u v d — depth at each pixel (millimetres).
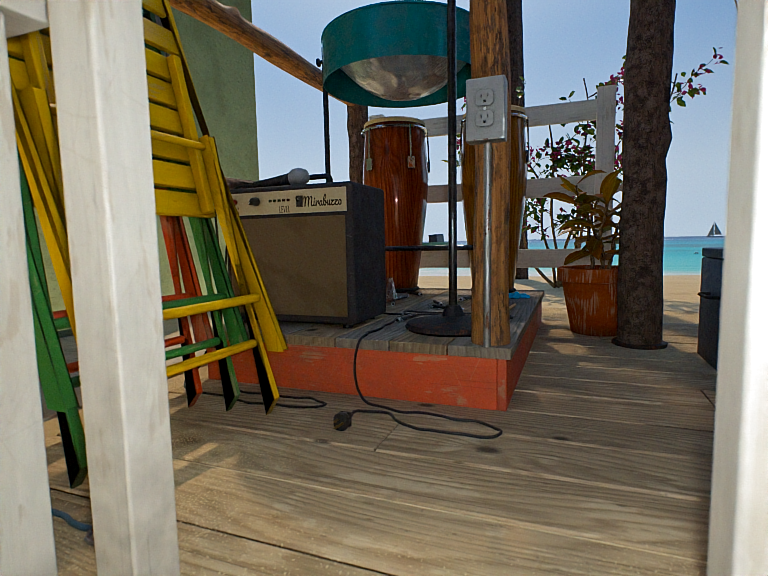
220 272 1045
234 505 672
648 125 1506
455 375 1050
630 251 1559
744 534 263
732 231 281
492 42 964
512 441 866
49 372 675
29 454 491
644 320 1555
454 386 1053
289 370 1210
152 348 464
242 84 2990
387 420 987
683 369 1312
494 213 987
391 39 1424
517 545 571
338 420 929
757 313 250
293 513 649
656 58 1480
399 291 2089
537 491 693
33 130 683
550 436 884
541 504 659
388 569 535
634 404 1045
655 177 1517
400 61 1535
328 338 1149
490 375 1021
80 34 406
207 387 1232
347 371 1149
